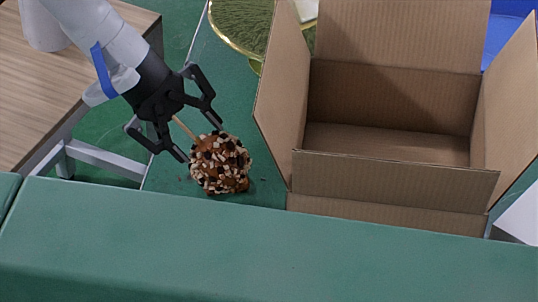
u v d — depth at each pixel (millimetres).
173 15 3302
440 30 1621
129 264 801
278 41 1510
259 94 1393
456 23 1615
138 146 2866
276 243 821
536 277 806
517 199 1561
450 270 808
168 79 1481
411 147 1702
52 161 2629
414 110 1701
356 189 1400
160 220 835
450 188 1359
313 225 836
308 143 1701
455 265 811
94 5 1389
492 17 1959
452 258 816
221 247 817
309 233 830
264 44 1713
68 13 1374
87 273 794
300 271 802
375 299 785
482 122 1572
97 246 813
